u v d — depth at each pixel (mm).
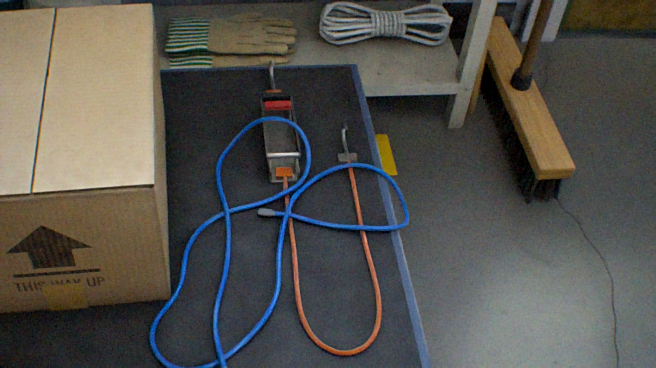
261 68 1270
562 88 1614
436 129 1497
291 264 994
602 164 1461
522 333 1187
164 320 924
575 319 1210
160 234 845
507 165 1442
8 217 783
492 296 1232
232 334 917
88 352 886
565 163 1317
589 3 1680
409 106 1539
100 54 922
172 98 1200
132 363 881
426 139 1476
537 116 1397
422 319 1194
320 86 1242
